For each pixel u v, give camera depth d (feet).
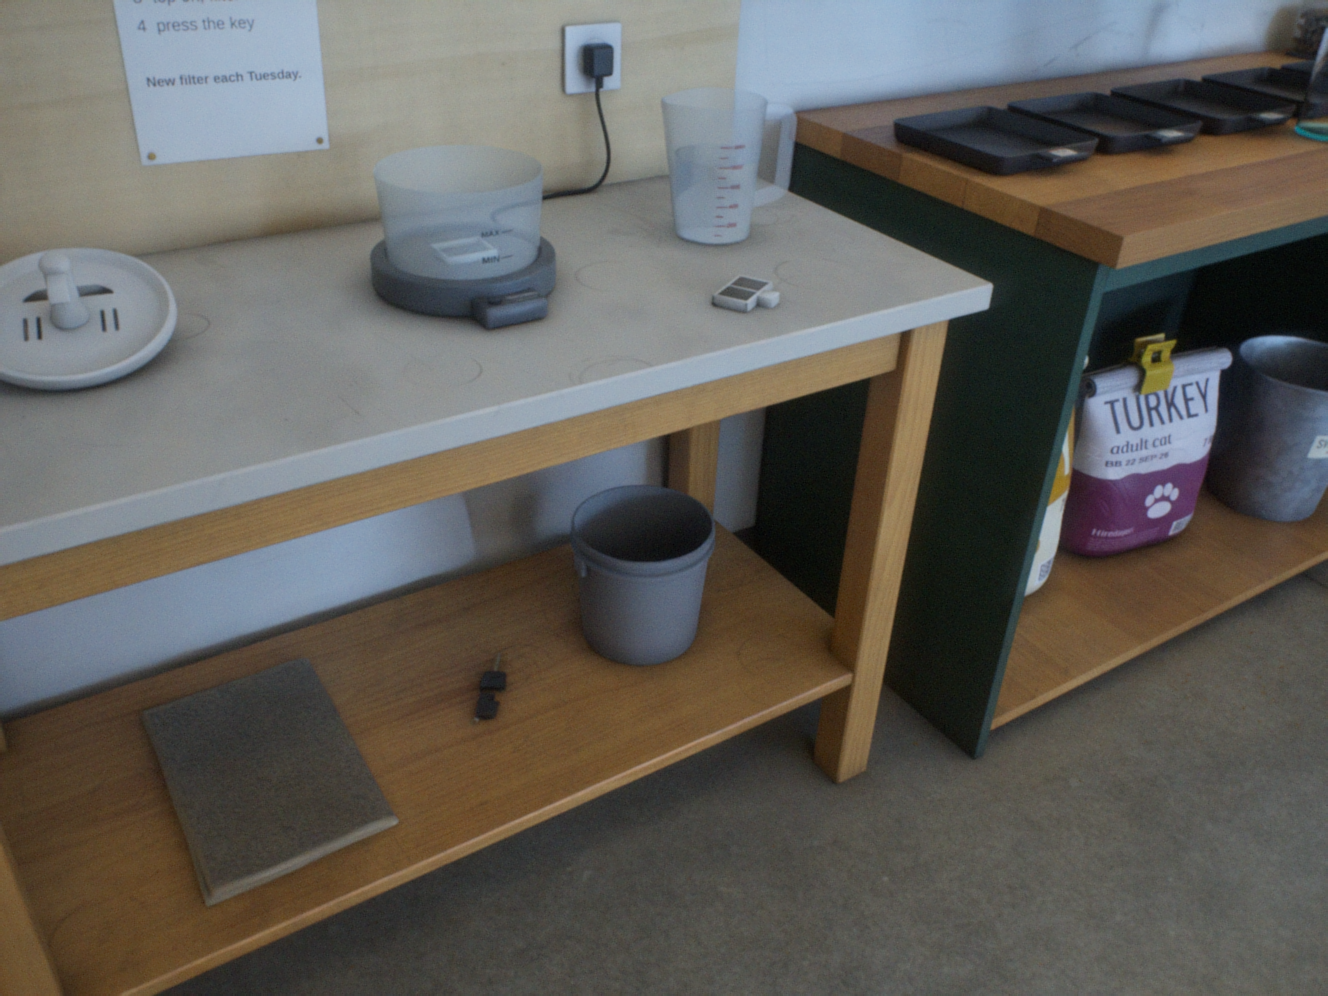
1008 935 4.982
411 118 4.602
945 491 5.522
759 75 5.516
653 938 4.899
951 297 4.263
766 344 3.853
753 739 5.938
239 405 3.315
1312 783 5.828
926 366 4.530
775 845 5.353
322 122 4.414
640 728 4.952
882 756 5.870
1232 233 4.689
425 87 4.574
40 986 3.572
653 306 4.051
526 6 4.645
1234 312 8.217
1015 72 6.457
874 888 5.166
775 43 5.480
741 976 4.760
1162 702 6.305
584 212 4.885
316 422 3.248
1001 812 5.580
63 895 4.116
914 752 5.904
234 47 4.120
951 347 5.238
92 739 4.770
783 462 6.606
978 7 6.078
